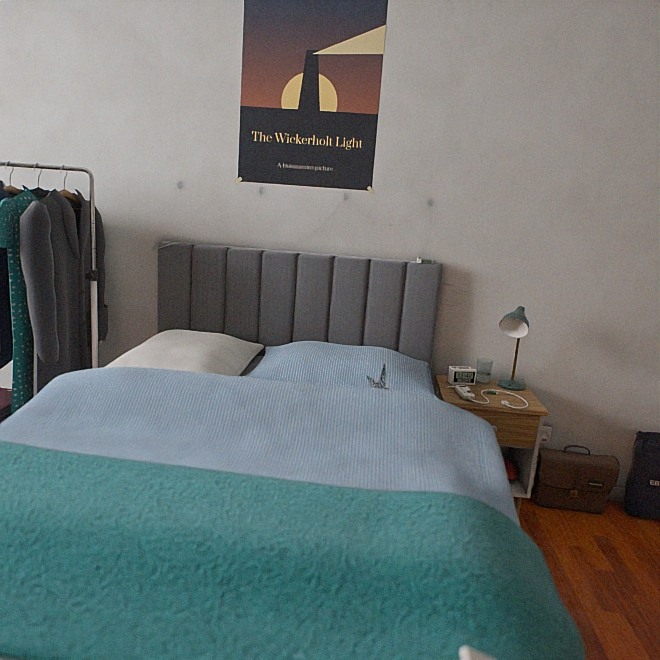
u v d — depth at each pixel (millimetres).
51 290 2213
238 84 2499
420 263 2525
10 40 2543
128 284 2744
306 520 1187
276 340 2647
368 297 2571
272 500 1258
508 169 2478
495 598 999
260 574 1029
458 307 2629
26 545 1059
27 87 2582
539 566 1202
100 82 2549
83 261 2425
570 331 2607
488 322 2632
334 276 2561
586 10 2317
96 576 1011
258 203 2605
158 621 933
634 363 2614
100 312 2528
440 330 2660
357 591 1010
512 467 2508
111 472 1329
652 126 2390
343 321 2599
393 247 2595
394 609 984
